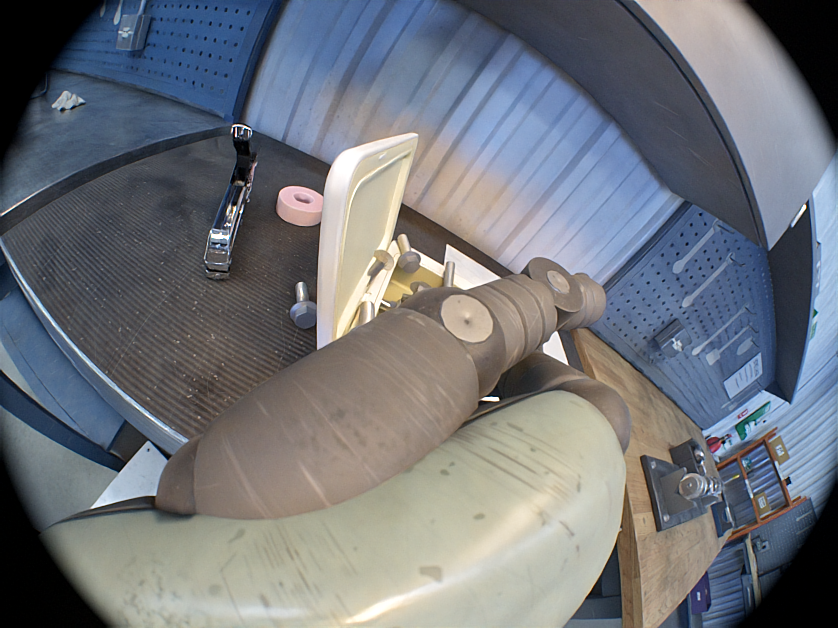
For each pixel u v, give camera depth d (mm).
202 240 218
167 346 143
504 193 521
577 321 84
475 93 389
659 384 787
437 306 54
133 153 223
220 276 201
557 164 466
